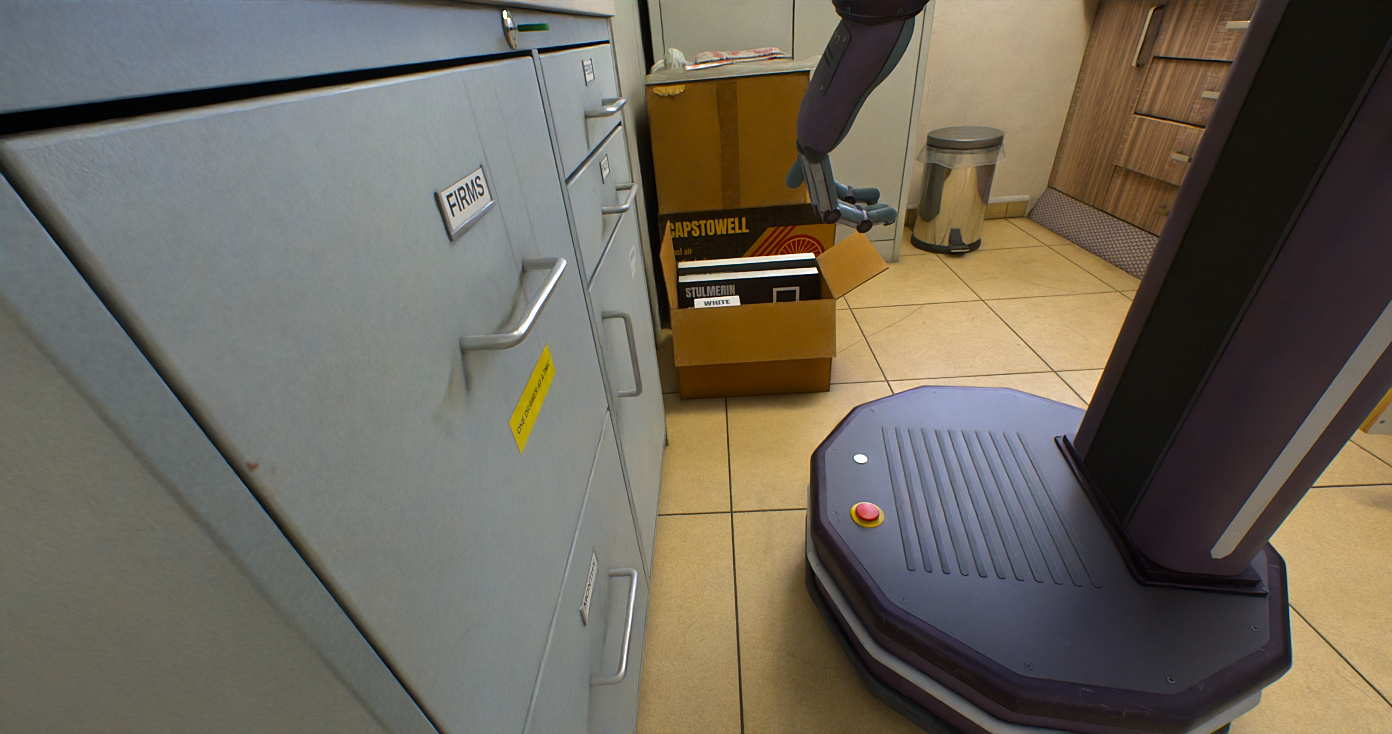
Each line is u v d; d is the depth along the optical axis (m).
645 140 1.717
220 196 0.167
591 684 0.535
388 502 0.240
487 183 0.359
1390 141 0.396
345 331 0.219
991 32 2.102
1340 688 0.760
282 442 0.185
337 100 0.222
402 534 0.248
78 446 0.139
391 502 0.242
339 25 0.226
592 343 0.624
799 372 1.424
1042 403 0.951
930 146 2.077
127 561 0.166
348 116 0.228
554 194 0.511
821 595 0.844
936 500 0.784
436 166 0.298
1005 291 1.878
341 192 0.221
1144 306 0.670
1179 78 1.702
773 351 1.337
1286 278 0.476
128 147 0.142
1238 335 0.526
